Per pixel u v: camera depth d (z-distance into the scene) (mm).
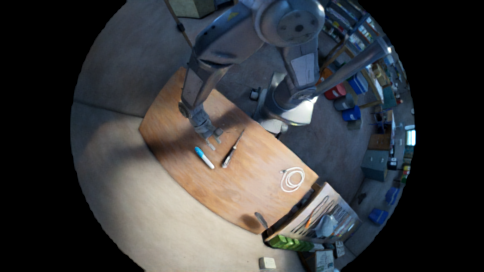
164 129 573
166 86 595
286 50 137
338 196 461
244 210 531
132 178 283
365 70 574
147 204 254
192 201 506
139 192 265
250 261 245
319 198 468
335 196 463
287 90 447
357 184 1258
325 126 1377
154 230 171
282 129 983
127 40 190
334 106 1399
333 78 313
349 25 680
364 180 1208
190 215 395
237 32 94
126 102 481
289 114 551
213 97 581
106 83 221
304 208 478
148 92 657
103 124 242
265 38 98
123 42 173
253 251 335
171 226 252
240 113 573
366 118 1371
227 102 578
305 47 126
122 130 404
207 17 1611
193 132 569
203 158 535
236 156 557
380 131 1240
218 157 557
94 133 150
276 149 557
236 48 123
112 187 142
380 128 1265
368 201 713
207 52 114
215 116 573
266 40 107
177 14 1501
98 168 112
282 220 922
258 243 424
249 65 1458
